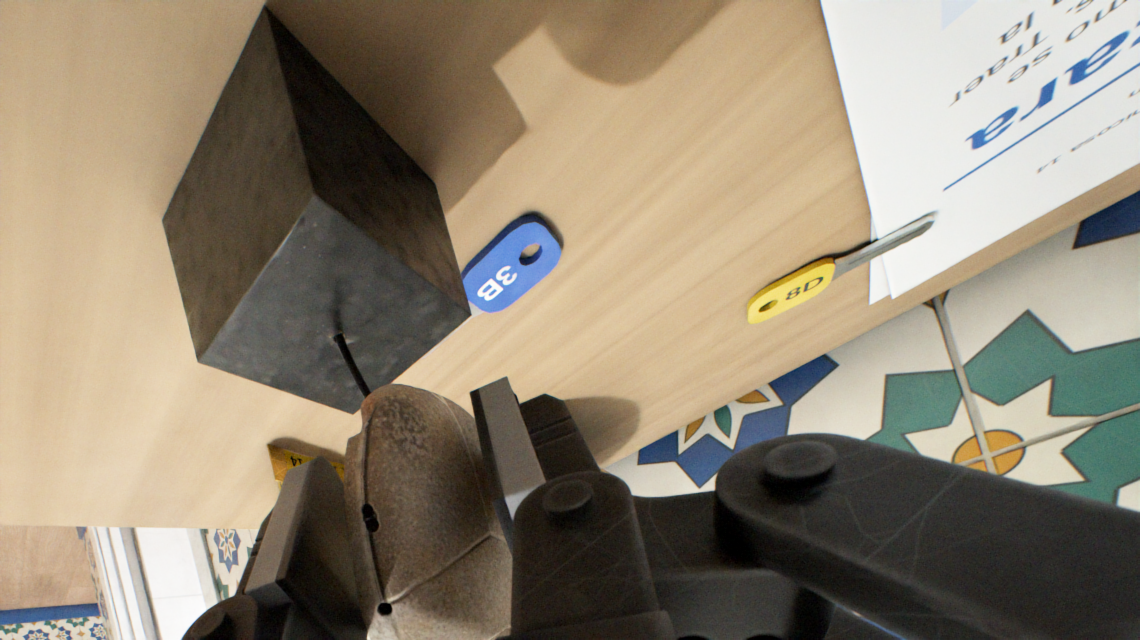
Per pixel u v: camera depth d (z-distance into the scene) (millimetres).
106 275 109
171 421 166
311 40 79
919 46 105
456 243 126
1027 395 219
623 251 144
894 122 123
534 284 144
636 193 125
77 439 163
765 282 178
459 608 79
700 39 94
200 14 73
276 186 77
